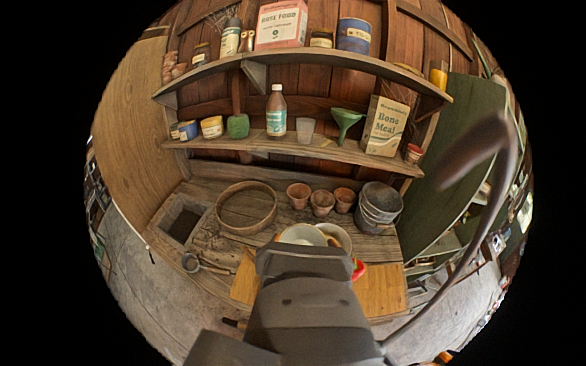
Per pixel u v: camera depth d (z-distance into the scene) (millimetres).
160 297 486
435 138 417
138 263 583
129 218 292
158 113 431
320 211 594
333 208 703
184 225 560
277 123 422
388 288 381
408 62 342
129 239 707
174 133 463
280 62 361
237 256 455
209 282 342
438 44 190
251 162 753
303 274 108
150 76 220
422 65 326
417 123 437
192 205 631
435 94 245
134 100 191
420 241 447
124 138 214
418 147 414
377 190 629
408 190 620
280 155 751
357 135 625
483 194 238
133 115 232
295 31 225
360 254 510
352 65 307
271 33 234
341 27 204
